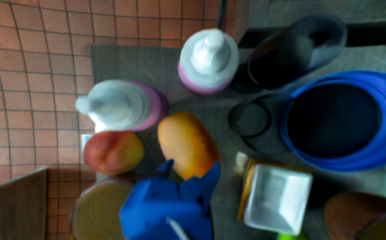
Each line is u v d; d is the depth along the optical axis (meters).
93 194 0.241
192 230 0.103
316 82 0.255
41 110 1.182
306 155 0.268
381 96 0.255
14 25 1.119
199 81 0.159
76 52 1.132
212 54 0.130
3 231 1.039
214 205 0.293
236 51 0.153
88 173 1.235
